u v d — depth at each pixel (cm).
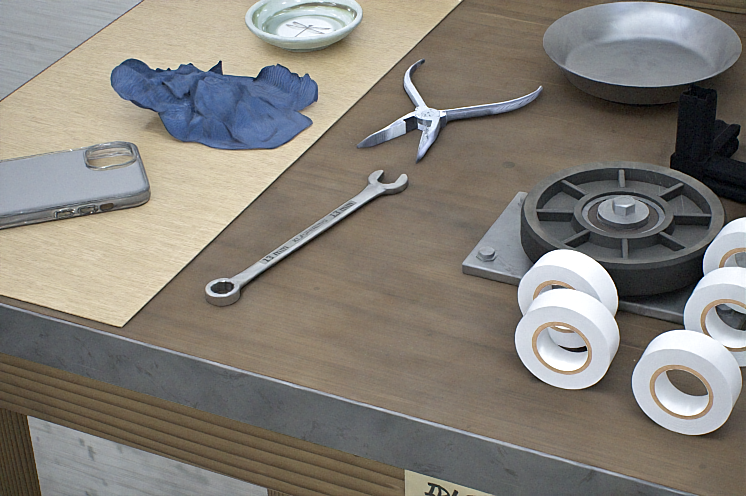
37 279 106.9
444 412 94.1
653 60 128.7
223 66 132.4
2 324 105.7
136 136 122.9
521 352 95.5
